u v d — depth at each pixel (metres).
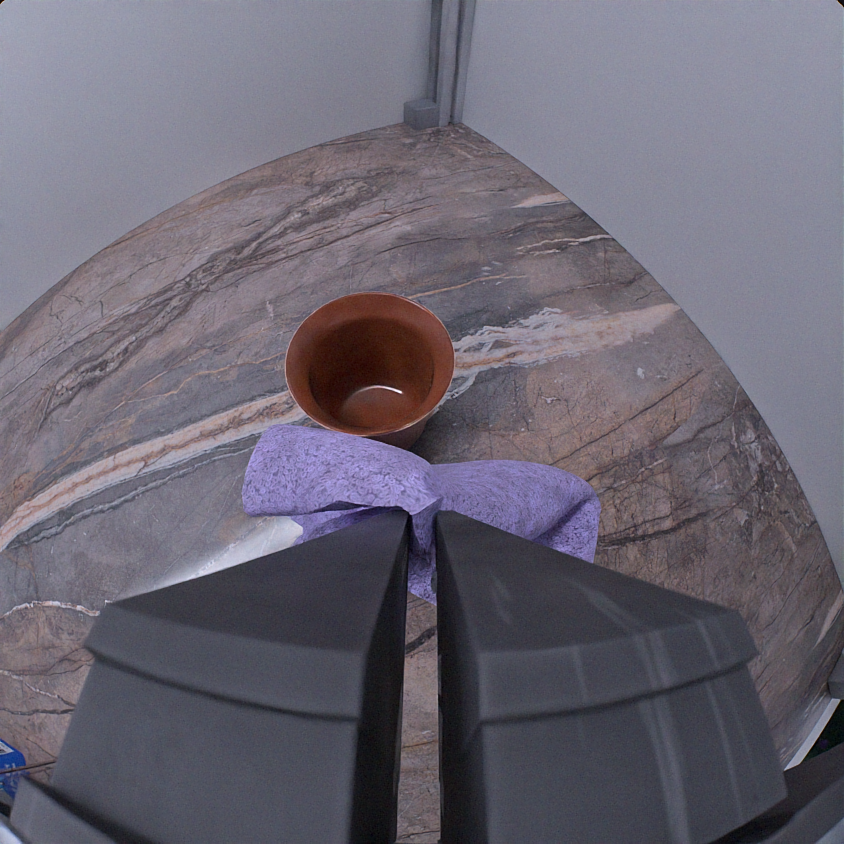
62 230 0.286
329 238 0.342
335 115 0.389
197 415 0.270
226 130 0.329
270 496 0.110
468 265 0.331
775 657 0.201
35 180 0.211
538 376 0.291
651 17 0.148
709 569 0.235
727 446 0.274
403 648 0.077
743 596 0.225
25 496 0.233
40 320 0.309
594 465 0.265
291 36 0.259
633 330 0.314
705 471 0.265
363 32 0.290
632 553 0.241
